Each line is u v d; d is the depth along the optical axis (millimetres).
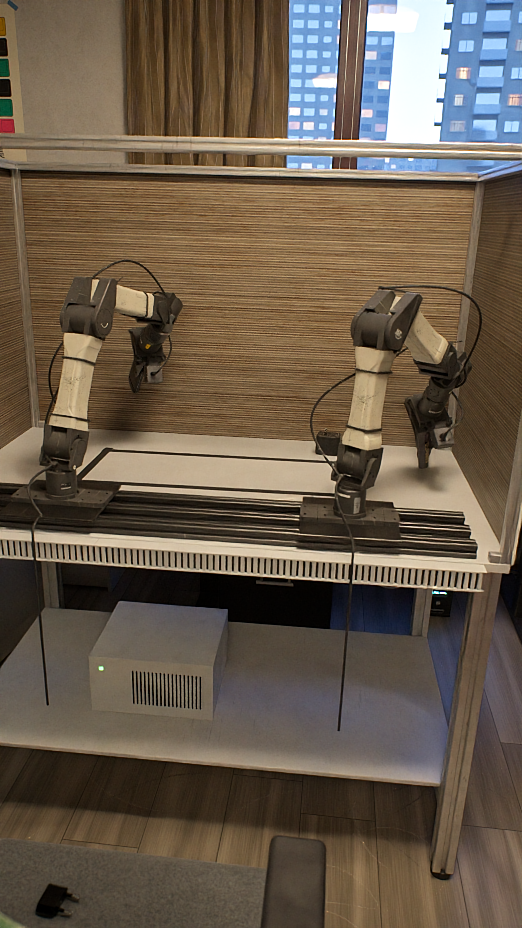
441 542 1337
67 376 1428
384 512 1426
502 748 2021
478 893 1581
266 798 1822
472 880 1612
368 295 1872
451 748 1487
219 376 1985
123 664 1720
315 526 1376
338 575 1332
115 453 1869
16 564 2289
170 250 1882
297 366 1954
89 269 1920
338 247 1839
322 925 812
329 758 1641
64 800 1797
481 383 1652
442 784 1557
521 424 1238
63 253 1912
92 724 1727
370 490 1667
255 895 1044
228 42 2514
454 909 1543
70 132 2735
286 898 839
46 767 1901
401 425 1982
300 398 1984
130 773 1890
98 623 2151
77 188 1852
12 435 1943
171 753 1642
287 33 2468
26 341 1984
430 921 1515
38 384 2044
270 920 812
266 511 1499
